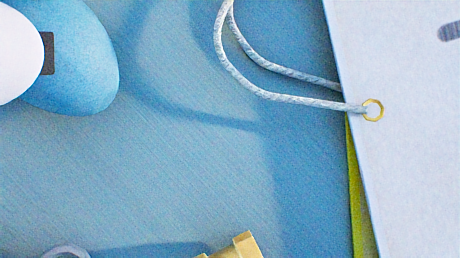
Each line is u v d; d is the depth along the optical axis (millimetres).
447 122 480
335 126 494
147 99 499
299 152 492
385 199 474
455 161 477
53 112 472
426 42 488
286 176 490
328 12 492
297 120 495
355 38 489
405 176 476
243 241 460
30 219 489
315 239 484
